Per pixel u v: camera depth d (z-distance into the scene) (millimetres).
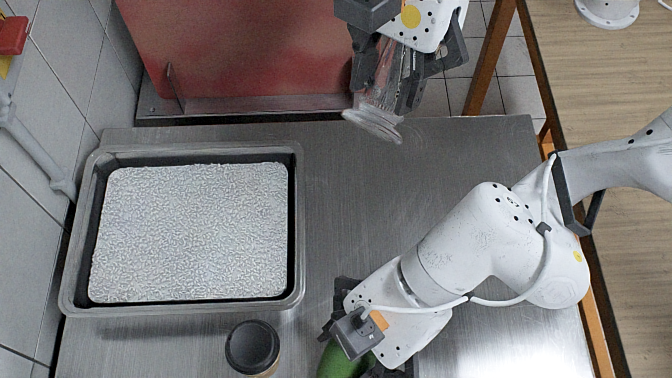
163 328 790
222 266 793
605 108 1018
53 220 837
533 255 544
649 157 503
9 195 724
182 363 767
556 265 546
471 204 551
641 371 797
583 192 627
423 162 919
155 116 1160
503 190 566
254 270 781
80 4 953
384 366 661
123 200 840
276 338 683
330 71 1118
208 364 766
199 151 859
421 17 495
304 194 819
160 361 768
